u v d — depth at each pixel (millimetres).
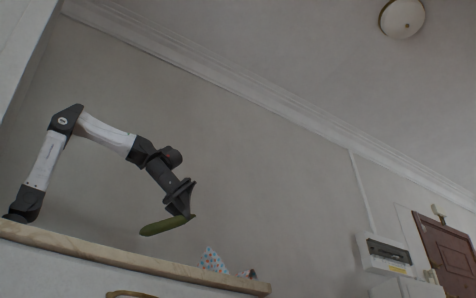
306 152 2797
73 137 1727
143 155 1195
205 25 2391
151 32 2384
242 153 2366
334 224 2497
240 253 1908
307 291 2018
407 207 3257
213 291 980
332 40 2519
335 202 2648
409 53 2619
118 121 1939
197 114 2331
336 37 2502
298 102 2914
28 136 1593
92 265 838
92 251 836
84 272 816
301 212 2370
